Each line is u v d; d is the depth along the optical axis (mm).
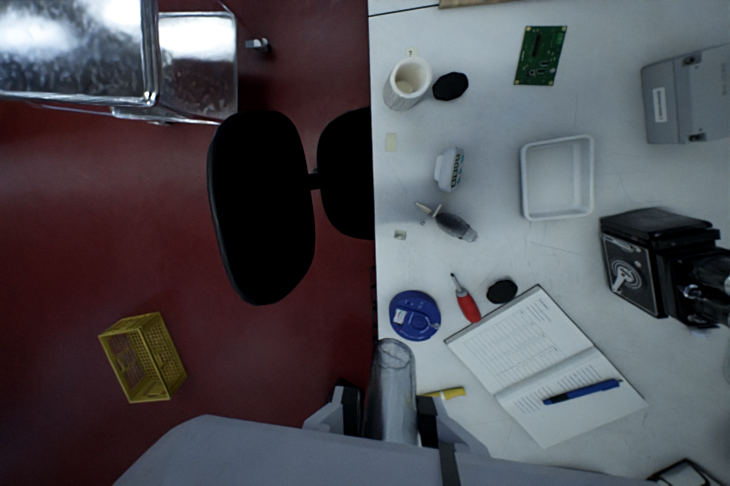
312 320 1590
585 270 423
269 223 463
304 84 1321
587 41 365
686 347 418
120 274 1815
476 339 471
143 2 604
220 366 1807
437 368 509
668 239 322
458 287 451
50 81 701
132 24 624
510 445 512
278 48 1310
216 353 1791
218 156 386
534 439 484
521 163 394
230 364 1786
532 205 417
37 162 1757
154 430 2076
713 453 442
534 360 453
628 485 79
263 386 1769
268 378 1747
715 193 371
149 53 633
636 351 433
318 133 1357
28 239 1920
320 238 1472
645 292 356
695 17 339
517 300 448
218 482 85
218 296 1690
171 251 1691
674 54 350
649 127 366
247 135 429
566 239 420
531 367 455
